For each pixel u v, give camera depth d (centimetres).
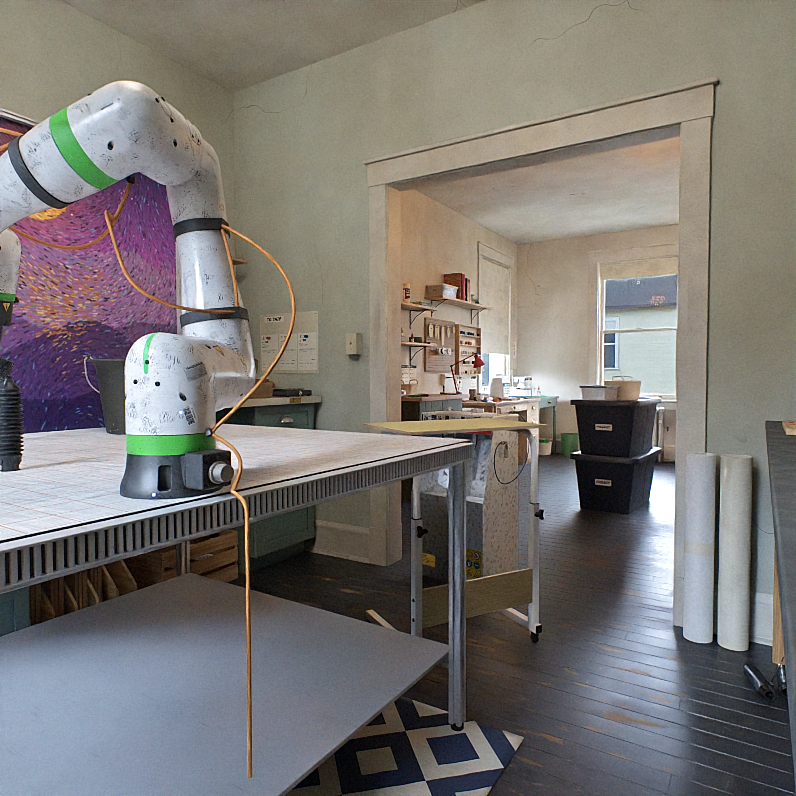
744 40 222.3
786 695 185.1
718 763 154.4
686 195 232.7
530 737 165.6
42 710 139.2
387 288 310.3
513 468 292.2
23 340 187.3
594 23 250.8
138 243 220.3
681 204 233.7
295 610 198.1
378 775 149.3
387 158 303.7
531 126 264.6
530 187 552.1
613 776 149.5
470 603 209.4
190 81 338.4
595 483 438.6
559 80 259.4
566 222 679.4
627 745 162.0
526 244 786.1
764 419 222.7
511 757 156.8
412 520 199.0
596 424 436.5
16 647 171.5
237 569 296.1
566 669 203.8
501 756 156.7
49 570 67.6
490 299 717.6
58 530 71.3
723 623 219.6
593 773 150.7
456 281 601.0
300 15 287.4
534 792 143.9
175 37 305.9
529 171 508.7
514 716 175.9
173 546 300.2
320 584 287.2
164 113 92.0
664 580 291.7
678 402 236.5
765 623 223.2
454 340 629.7
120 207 97.2
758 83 220.3
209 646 171.9
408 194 547.8
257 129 356.1
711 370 231.6
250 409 295.2
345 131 321.5
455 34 285.1
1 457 112.7
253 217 360.2
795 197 215.4
